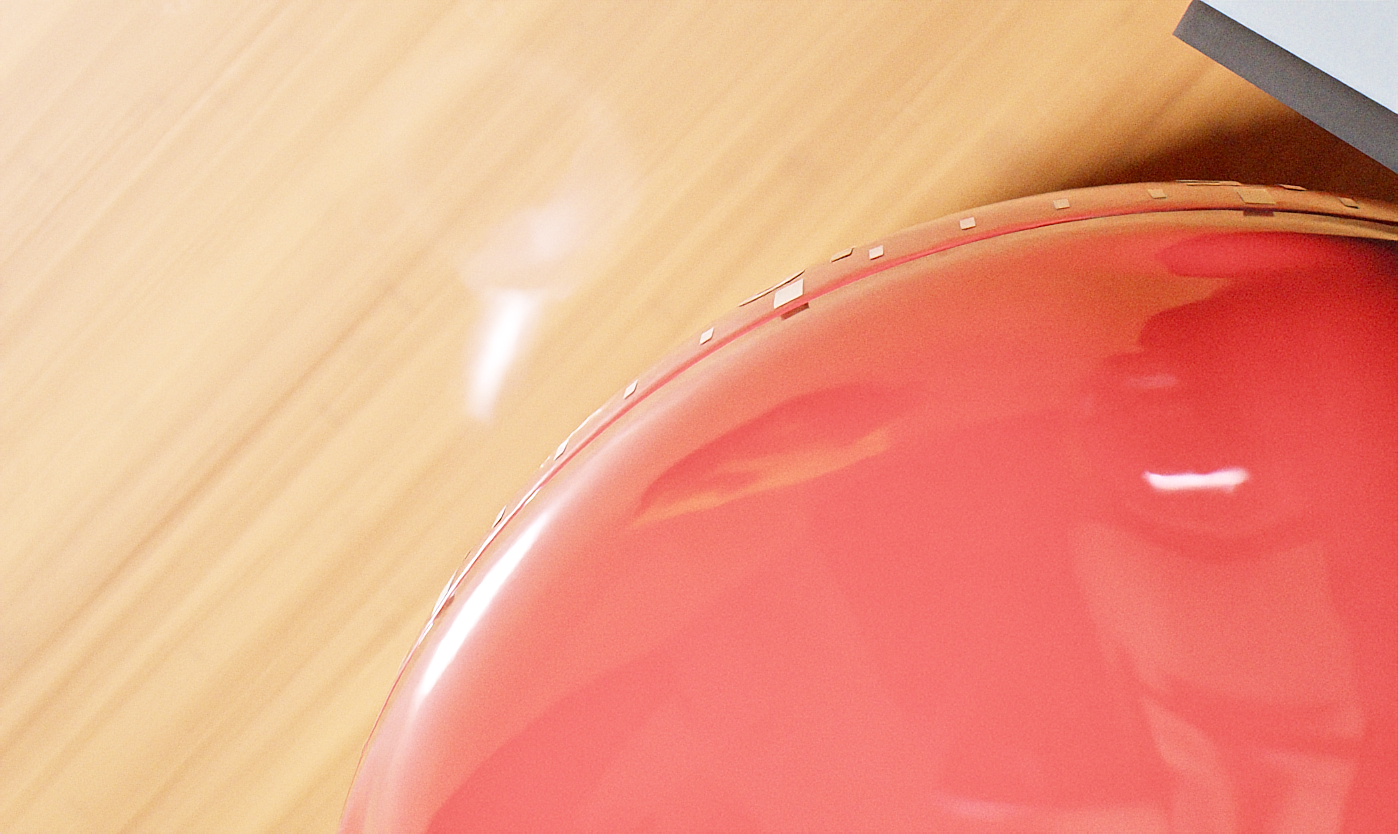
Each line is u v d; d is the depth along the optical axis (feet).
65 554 0.547
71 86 0.533
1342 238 0.428
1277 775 0.371
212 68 0.532
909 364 0.411
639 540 0.411
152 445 0.544
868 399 0.408
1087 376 0.402
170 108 0.534
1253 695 0.375
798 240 0.536
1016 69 0.531
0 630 0.550
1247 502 0.389
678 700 0.393
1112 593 0.382
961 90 0.531
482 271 0.538
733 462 0.411
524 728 0.406
